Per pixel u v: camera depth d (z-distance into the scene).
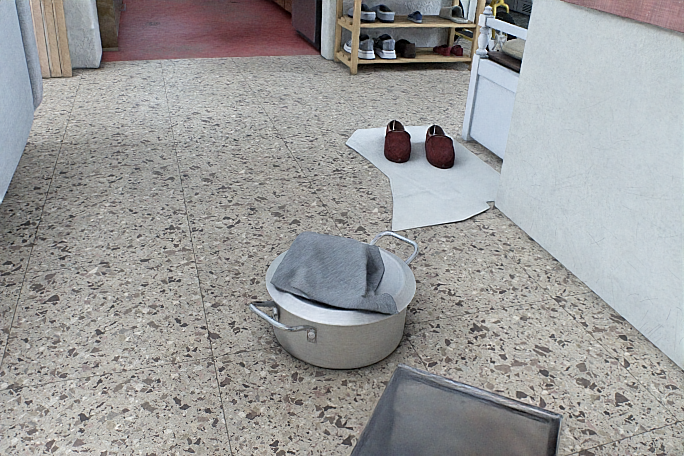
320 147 2.150
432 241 1.579
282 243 1.532
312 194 1.799
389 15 3.046
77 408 1.001
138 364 1.107
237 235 1.557
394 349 1.168
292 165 1.990
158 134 2.194
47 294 1.285
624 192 1.271
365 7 3.117
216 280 1.368
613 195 1.304
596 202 1.360
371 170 1.985
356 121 2.432
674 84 1.110
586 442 0.989
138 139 2.140
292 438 0.972
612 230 1.319
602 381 1.125
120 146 2.072
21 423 0.963
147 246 1.485
